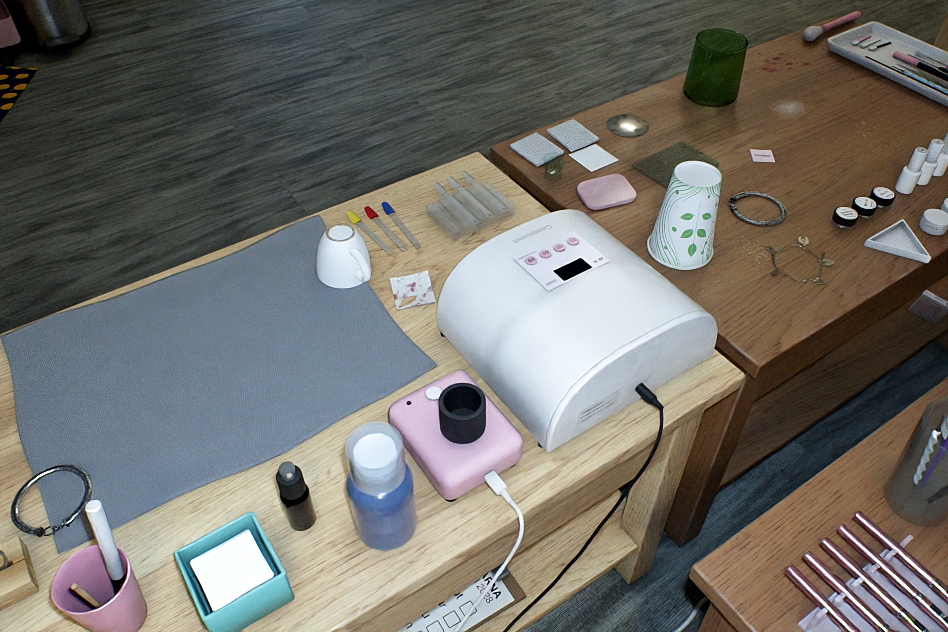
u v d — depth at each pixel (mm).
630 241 952
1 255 1616
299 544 666
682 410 768
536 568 1011
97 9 2460
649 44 2289
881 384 1373
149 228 1679
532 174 1051
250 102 2052
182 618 620
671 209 879
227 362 810
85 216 1709
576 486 720
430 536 671
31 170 1833
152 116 2003
